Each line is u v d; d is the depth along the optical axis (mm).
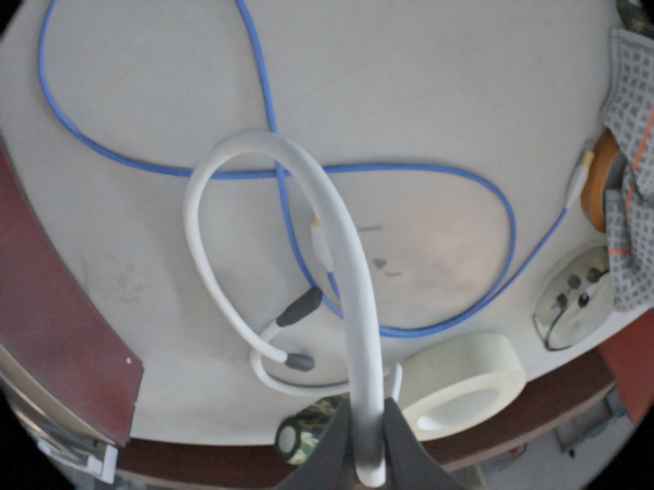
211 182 158
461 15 125
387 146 157
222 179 154
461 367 220
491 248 198
